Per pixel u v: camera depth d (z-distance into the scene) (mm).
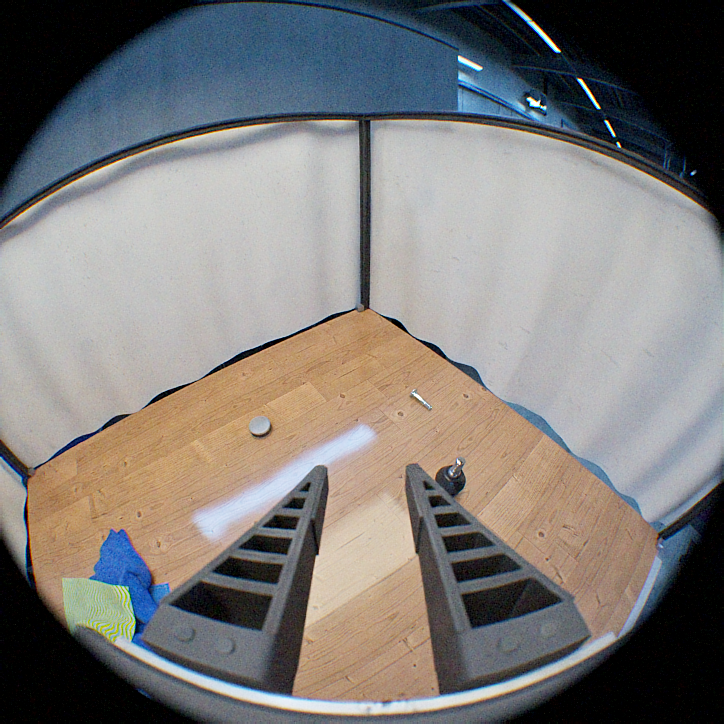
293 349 766
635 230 266
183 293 564
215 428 579
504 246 492
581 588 289
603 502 401
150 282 501
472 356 689
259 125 455
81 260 374
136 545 368
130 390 571
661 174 166
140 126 733
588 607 255
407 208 633
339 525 436
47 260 321
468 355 694
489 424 576
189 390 660
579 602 270
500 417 587
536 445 526
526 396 585
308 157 555
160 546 377
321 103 1151
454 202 527
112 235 404
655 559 263
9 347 317
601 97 4342
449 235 578
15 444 368
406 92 1340
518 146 358
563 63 3088
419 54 1169
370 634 298
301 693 217
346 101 1210
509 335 549
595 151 240
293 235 653
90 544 340
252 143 475
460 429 571
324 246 735
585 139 235
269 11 624
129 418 587
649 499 340
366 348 764
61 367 428
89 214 346
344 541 415
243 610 53
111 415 580
